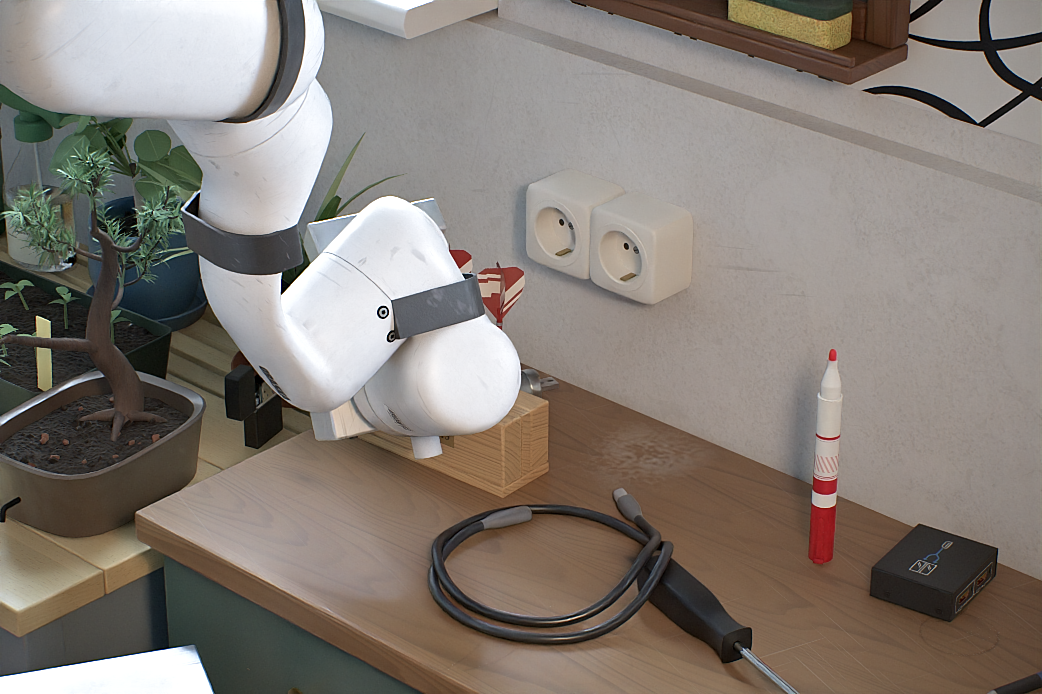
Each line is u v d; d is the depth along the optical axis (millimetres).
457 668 1707
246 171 1525
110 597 1975
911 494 1877
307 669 1823
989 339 1784
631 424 2003
